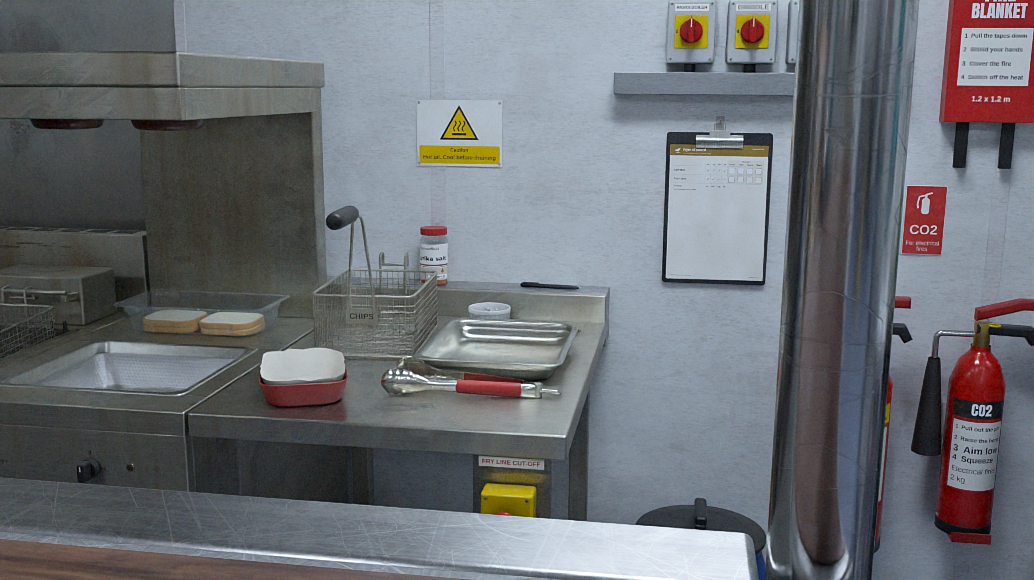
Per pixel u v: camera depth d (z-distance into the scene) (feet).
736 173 7.212
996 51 6.669
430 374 5.706
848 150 0.694
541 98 7.362
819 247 0.715
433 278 6.759
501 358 6.256
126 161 7.973
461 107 7.459
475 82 7.416
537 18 7.254
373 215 7.742
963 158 6.890
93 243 7.573
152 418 5.226
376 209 7.729
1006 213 6.995
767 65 7.064
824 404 0.732
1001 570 7.501
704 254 7.362
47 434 5.362
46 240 7.632
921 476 7.459
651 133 7.285
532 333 6.664
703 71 7.142
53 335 6.909
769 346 7.451
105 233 7.564
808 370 0.735
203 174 7.219
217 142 7.154
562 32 7.245
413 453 8.079
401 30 7.428
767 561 0.799
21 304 6.843
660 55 7.168
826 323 0.721
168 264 7.401
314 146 7.067
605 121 7.320
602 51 7.227
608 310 7.475
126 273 7.578
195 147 7.188
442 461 8.045
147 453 5.286
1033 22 6.600
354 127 7.630
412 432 5.006
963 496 7.025
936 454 7.086
